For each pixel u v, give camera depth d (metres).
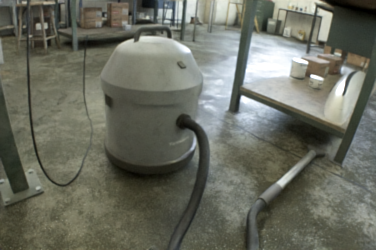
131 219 0.698
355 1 1.604
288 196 0.842
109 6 3.168
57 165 0.870
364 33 1.871
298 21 6.627
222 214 0.750
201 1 6.681
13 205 0.665
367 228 0.704
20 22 2.179
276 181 0.915
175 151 0.824
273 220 0.738
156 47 0.709
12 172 0.671
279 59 3.174
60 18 4.323
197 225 0.703
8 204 0.655
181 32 3.594
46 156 0.907
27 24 0.504
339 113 1.028
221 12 6.774
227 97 1.663
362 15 1.833
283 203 0.809
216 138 1.165
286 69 2.674
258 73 2.344
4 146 0.627
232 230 0.695
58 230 0.621
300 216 0.757
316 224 0.726
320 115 1.104
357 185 0.915
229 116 1.396
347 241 0.659
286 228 0.710
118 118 0.755
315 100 1.292
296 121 1.429
